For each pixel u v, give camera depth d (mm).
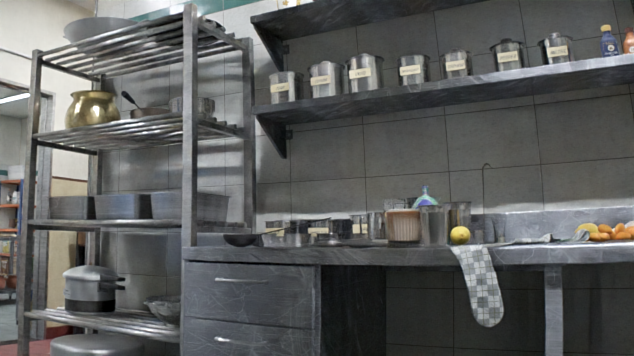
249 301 1482
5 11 4460
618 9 1492
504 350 1569
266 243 1812
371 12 1938
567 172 1540
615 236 1129
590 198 1484
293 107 1927
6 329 4796
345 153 2036
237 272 1521
